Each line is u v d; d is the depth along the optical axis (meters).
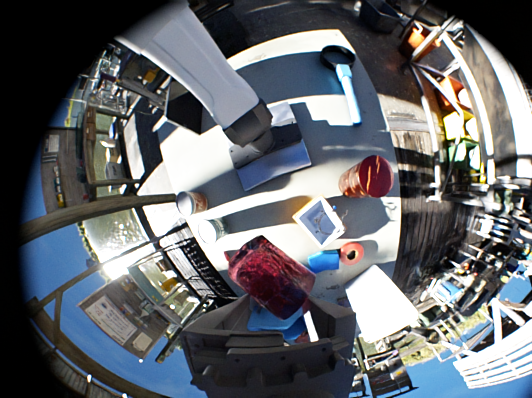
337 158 0.222
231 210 0.294
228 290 1.764
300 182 0.256
